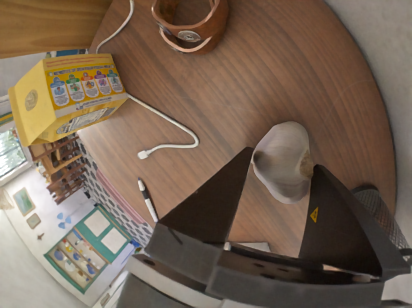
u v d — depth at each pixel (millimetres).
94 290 1797
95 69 134
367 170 107
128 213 2277
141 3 109
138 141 209
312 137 121
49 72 82
